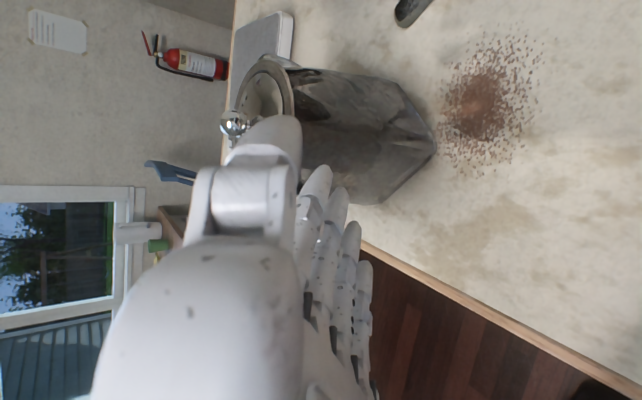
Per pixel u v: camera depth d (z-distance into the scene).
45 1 1.463
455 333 1.241
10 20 1.413
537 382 1.024
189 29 1.840
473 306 0.257
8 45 1.429
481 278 0.252
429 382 1.333
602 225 0.194
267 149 0.058
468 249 0.260
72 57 1.568
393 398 1.483
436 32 0.281
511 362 1.084
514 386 1.077
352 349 0.141
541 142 0.219
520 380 1.062
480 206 0.252
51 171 1.632
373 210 0.341
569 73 0.206
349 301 0.144
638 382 0.182
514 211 0.233
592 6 0.197
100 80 1.656
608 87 0.192
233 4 1.505
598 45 0.195
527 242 0.226
